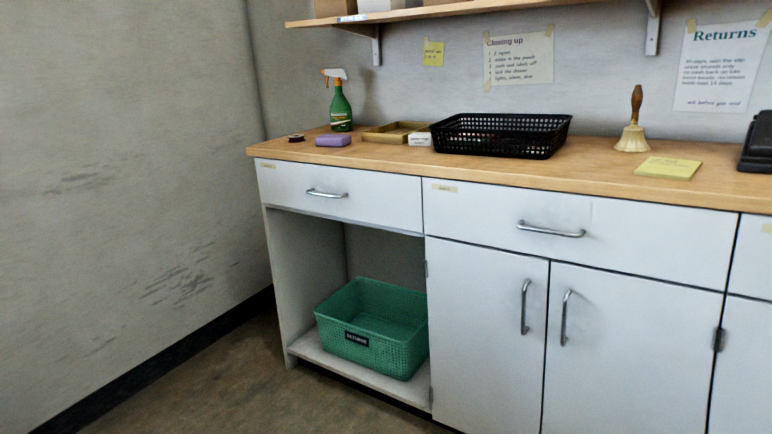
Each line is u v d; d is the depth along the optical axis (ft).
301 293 5.914
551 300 3.521
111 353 5.387
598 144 4.040
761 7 3.513
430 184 3.820
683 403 3.194
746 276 2.772
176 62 5.646
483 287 3.826
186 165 5.922
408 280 6.102
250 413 5.256
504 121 4.460
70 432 5.124
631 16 3.942
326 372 5.744
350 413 5.163
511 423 4.075
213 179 6.281
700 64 3.770
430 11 3.988
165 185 5.717
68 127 4.739
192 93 5.874
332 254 6.351
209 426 5.104
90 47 4.821
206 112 6.073
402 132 5.049
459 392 4.309
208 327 6.494
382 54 5.411
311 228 5.921
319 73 6.020
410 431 4.869
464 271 3.885
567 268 3.377
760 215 2.656
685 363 3.106
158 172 5.621
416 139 4.475
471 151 3.956
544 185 3.286
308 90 6.211
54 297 4.815
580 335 3.472
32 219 4.570
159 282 5.802
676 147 3.772
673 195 2.852
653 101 4.034
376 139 4.762
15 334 4.589
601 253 3.209
